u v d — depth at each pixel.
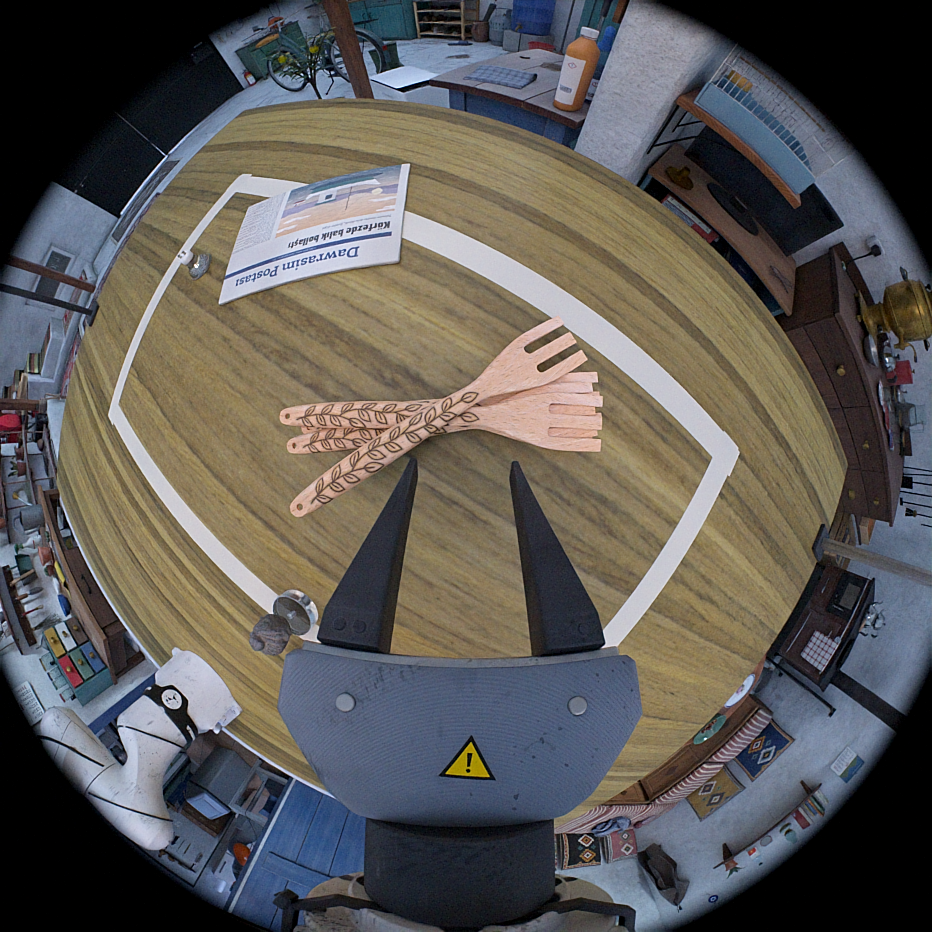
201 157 0.239
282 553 0.303
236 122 0.229
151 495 0.301
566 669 0.072
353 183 0.259
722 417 0.287
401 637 0.310
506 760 0.052
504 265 0.277
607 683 0.068
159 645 0.327
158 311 0.277
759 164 0.135
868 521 0.643
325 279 0.279
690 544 0.299
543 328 0.258
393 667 0.073
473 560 0.301
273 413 0.291
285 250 0.267
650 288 0.276
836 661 0.569
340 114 0.246
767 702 1.122
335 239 0.267
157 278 0.271
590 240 0.272
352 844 0.567
